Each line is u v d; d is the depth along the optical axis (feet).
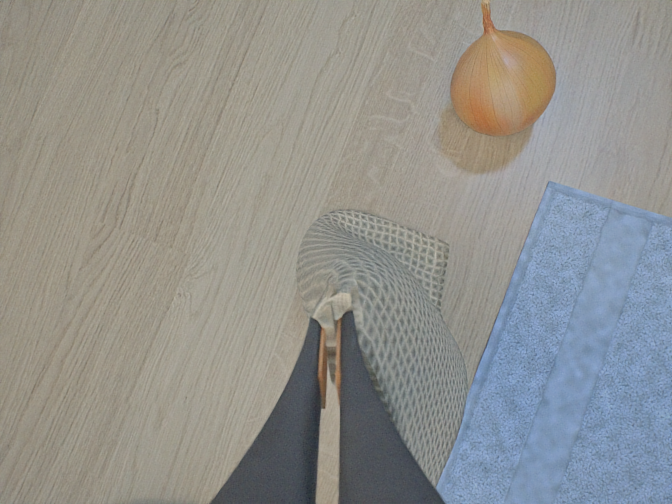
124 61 1.670
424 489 0.327
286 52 1.570
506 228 1.363
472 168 1.407
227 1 1.638
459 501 1.261
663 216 1.286
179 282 1.506
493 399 1.285
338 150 1.486
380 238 1.352
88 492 1.449
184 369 1.459
